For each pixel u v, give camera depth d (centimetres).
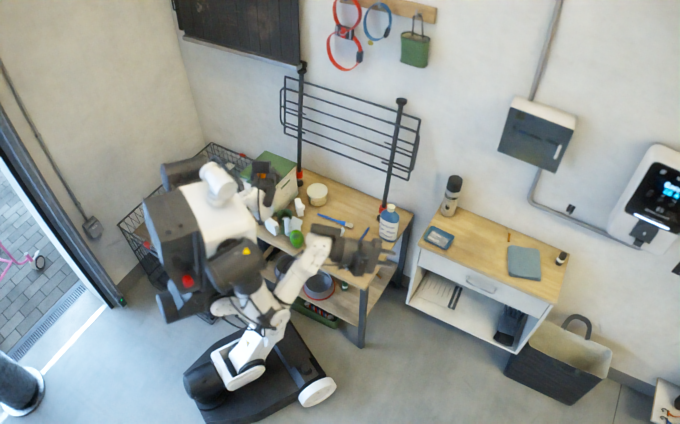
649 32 104.7
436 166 185.3
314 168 230.0
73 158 186.5
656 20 101.3
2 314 238.0
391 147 182.6
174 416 205.1
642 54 110.0
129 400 208.9
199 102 243.9
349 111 190.0
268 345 191.8
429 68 154.7
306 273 134.8
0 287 251.7
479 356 230.5
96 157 199.0
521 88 140.5
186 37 199.0
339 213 212.1
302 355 211.6
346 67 174.1
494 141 161.1
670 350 178.4
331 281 231.9
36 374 211.5
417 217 213.7
